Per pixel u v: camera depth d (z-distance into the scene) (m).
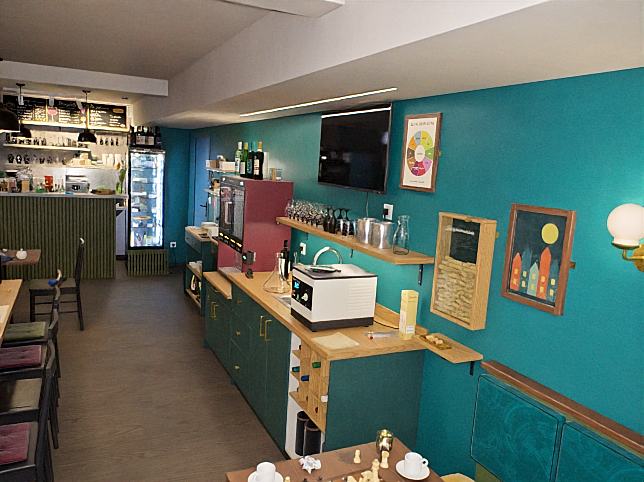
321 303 2.717
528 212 2.085
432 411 2.672
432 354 2.668
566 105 1.931
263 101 3.405
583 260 1.873
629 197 1.716
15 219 6.691
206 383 4.143
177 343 4.970
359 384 2.570
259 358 3.436
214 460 3.107
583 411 1.824
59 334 5.012
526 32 1.351
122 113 8.474
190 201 8.093
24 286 6.609
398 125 2.925
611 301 1.777
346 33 1.896
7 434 2.399
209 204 6.974
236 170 4.569
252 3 1.960
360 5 1.803
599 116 1.811
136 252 7.483
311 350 2.732
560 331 1.965
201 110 4.418
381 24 1.682
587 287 1.860
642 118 1.675
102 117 8.352
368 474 1.784
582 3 1.099
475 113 2.367
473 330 2.392
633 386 1.710
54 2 2.705
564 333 1.949
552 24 1.265
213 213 6.781
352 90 2.630
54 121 8.065
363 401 2.598
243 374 3.764
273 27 2.577
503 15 1.218
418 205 2.763
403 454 1.951
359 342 2.632
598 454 1.725
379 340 2.681
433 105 2.641
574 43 1.432
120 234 8.403
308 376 2.819
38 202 6.754
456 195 2.489
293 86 2.619
